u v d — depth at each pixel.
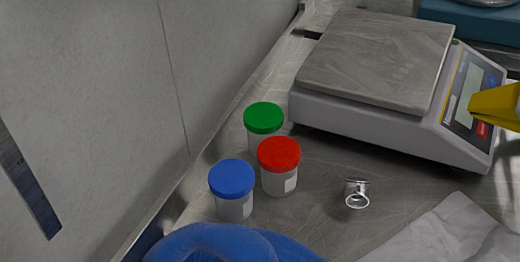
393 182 0.696
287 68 0.904
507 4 0.937
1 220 0.451
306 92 0.729
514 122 0.412
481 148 0.679
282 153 0.646
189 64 0.685
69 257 0.557
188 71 0.688
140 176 0.646
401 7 1.085
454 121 0.689
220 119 0.717
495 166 0.713
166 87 0.645
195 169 0.665
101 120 0.539
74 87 0.486
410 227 0.626
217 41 0.747
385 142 0.716
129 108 0.581
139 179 0.646
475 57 0.802
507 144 0.744
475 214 0.643
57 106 0.472
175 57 0.646
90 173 0.547
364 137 0.727
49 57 0.447
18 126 0.437
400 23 0.808
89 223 0.572
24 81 0.429
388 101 0.670
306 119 0.754
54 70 0.457
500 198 0.671
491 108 0.406
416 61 0.731
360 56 0.745
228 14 0.758
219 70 0.782
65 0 0.447
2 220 0.452
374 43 0.769
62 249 0.541
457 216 0.646
